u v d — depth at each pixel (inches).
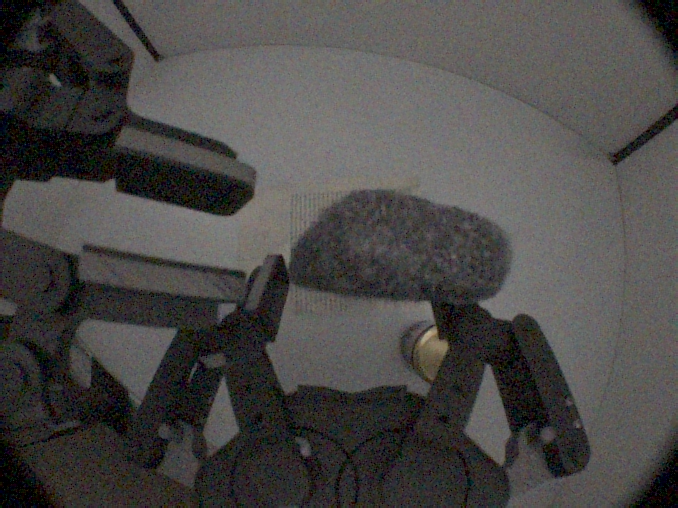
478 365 2.25
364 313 13.86
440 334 3.72
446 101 16.73
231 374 2.41
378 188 15.36
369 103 16.95
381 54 18.34
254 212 15.57
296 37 18.47
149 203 16.55
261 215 15.49
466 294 2.28
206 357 3.19
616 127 11.65
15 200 9.92
